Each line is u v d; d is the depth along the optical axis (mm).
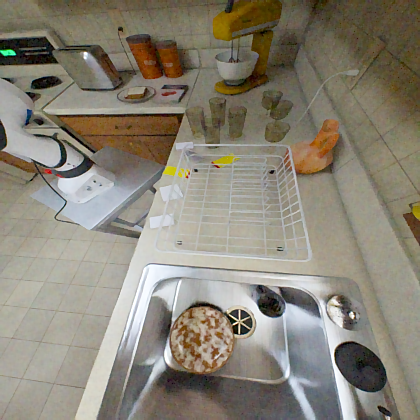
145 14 797
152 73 936
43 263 1288
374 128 387
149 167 662
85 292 1160
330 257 385
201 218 438
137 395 324
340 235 412
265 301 491
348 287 349
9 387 923
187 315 470
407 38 326
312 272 371
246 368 422
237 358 433
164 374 404
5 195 1689
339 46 546
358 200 403
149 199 1558
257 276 370
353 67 472
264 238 400
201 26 826
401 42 338
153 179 655
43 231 1440
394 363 287
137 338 324
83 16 818
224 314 484
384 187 351
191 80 926
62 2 775
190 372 405
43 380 930
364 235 378
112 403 279
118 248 1319
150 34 870
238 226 440
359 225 394
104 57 787
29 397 897
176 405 336
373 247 353
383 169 356
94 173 546
